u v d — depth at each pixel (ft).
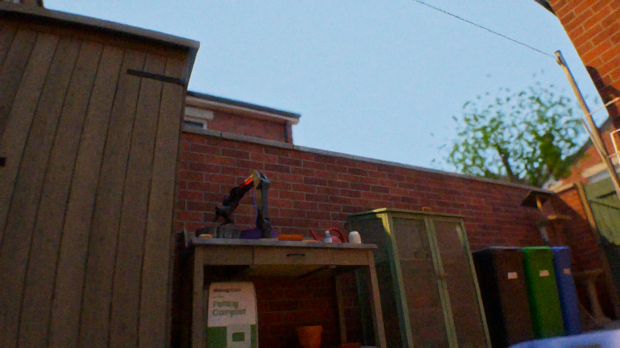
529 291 9.288
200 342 5.117
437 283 7.626
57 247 4.281
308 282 8.094
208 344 5.548
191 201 7.577
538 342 3.642
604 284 12.780
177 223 7.255
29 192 4.352
